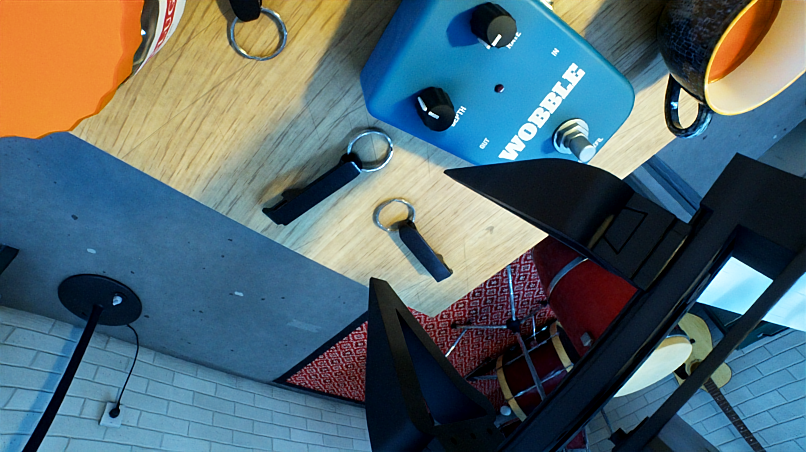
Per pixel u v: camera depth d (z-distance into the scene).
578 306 1.057
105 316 1.438
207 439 1.634
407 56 0.142
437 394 0.147
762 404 1.956
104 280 1.333
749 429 1.948
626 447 0.067
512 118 0.168
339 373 2.106
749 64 0.179
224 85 0.175
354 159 0.208
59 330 1.435
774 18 0.168
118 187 1.108
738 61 0.181
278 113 0.190
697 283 0.087
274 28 0.162
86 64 0.095
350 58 0.178
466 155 0.178
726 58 0.180
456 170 0.153
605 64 0.157
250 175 0.211
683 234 0.085
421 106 0.146
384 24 0.170
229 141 0.195
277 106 0.188
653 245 0.088
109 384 1.461
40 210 1.099
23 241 1.163
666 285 0.085
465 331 1.944
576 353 2.100
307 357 1.947
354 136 0.205
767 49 0.173
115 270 1.330
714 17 0.145
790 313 0.440
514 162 0.125
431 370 0.151
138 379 1.566
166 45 0.156
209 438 1.644
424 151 0.222
